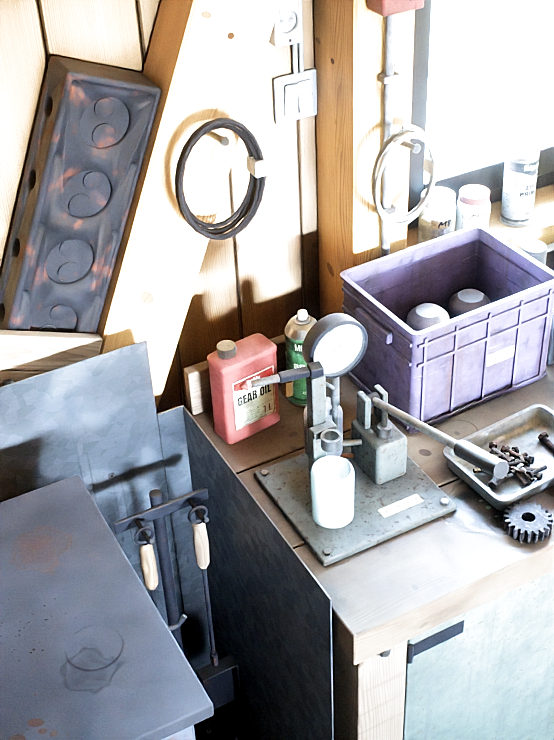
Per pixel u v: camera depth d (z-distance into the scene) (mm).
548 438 1917
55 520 1662
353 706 1779
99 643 1471
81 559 1595
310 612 1693
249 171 1798
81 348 1868
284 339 2027
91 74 1660
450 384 1924
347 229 2023
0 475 1858
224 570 2068
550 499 1802
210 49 1700
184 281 1906
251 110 1931
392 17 1776
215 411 1935
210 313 2122
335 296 2159
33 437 1850
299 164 2044
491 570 1683
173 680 1419
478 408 1997
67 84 1643
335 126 1940
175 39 1694
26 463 1871
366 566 1699
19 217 1781
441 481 1846
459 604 1678
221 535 2010
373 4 1741
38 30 1677
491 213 2289
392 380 1933
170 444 2004
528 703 2042
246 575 1946
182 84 1708
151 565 1892
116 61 1763
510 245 2025
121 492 2011
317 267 2190
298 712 1924
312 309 2243
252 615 1992
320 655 1716
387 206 1981
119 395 1891
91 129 1712
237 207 2024
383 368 1948
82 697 1403
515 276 2034
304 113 1974
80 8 1690
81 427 1888
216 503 1973
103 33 1728
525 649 1930
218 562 2088
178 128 1745
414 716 1865
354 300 1949
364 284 2006
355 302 1958
